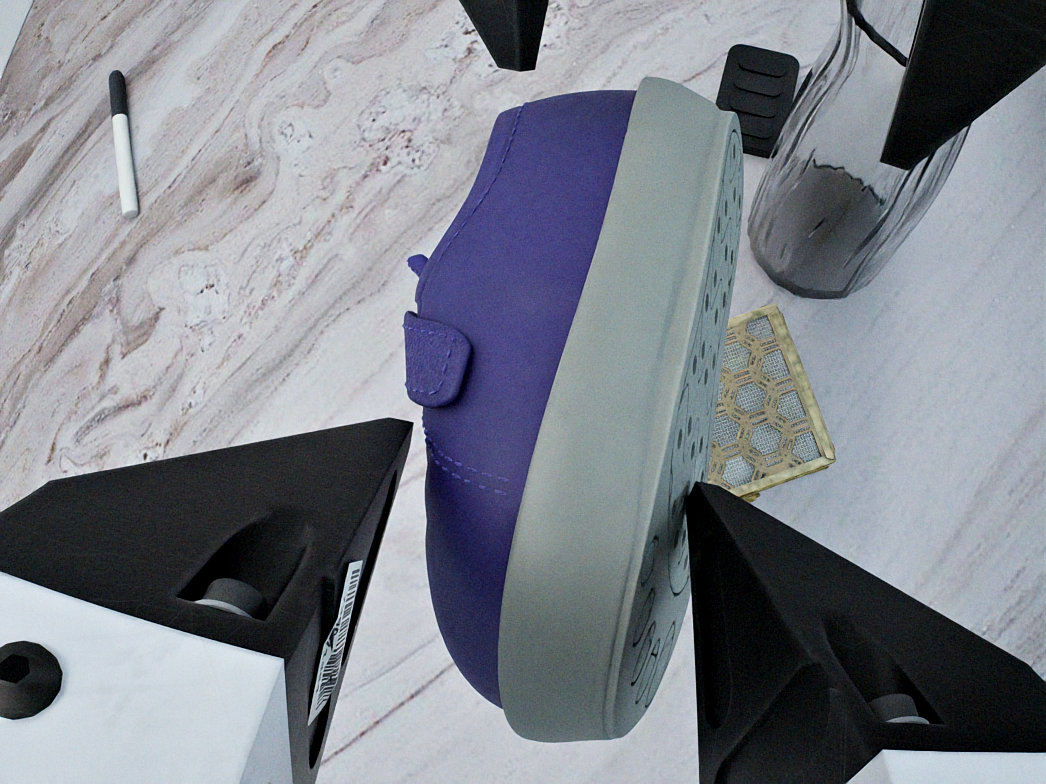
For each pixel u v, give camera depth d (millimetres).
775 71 390
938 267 365
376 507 84
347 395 411
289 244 437
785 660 69
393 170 433
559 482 91
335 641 69
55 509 59
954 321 358
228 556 63
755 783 69
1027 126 368
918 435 352
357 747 374
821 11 404
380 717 375
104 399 443
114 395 442
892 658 66
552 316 106
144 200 466
